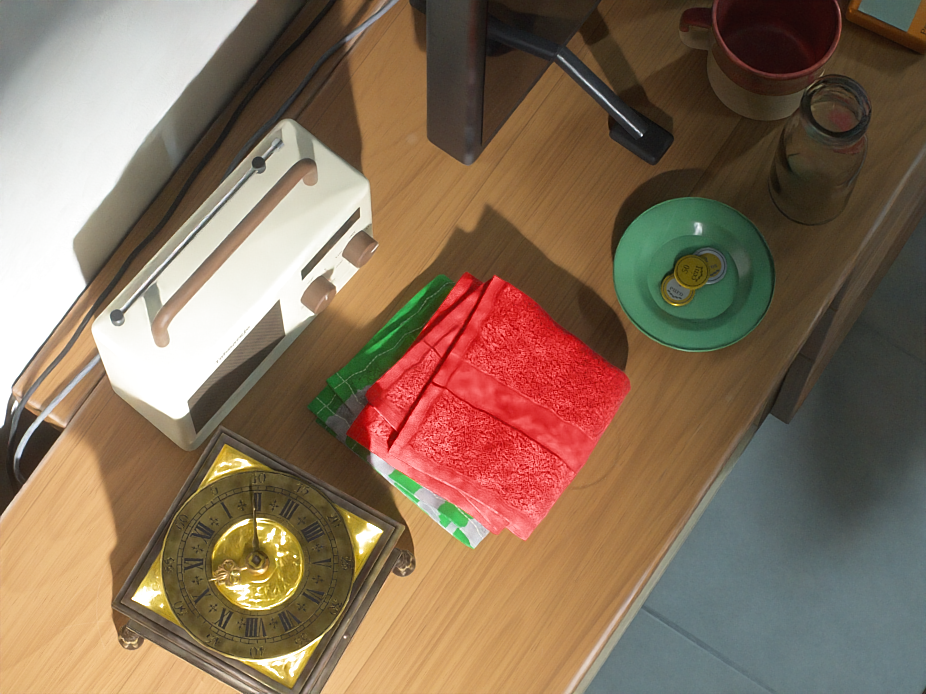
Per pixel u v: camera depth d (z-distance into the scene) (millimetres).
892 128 1777
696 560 2254
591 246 1745
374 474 1692
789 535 2262
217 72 1727
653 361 1720
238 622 1555
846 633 2235
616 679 2219
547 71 1786
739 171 1764
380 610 1663
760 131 1774
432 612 1663
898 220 1932
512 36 1592
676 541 2096
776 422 2295
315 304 1663
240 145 1765
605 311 1730
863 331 2324
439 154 1765
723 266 1734
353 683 1647
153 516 1680
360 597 1564
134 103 1618
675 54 1792
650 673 2221
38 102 1475
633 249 1731
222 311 1604
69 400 1705
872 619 2239
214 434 1597
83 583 1665
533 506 1655
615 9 1802
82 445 1695
